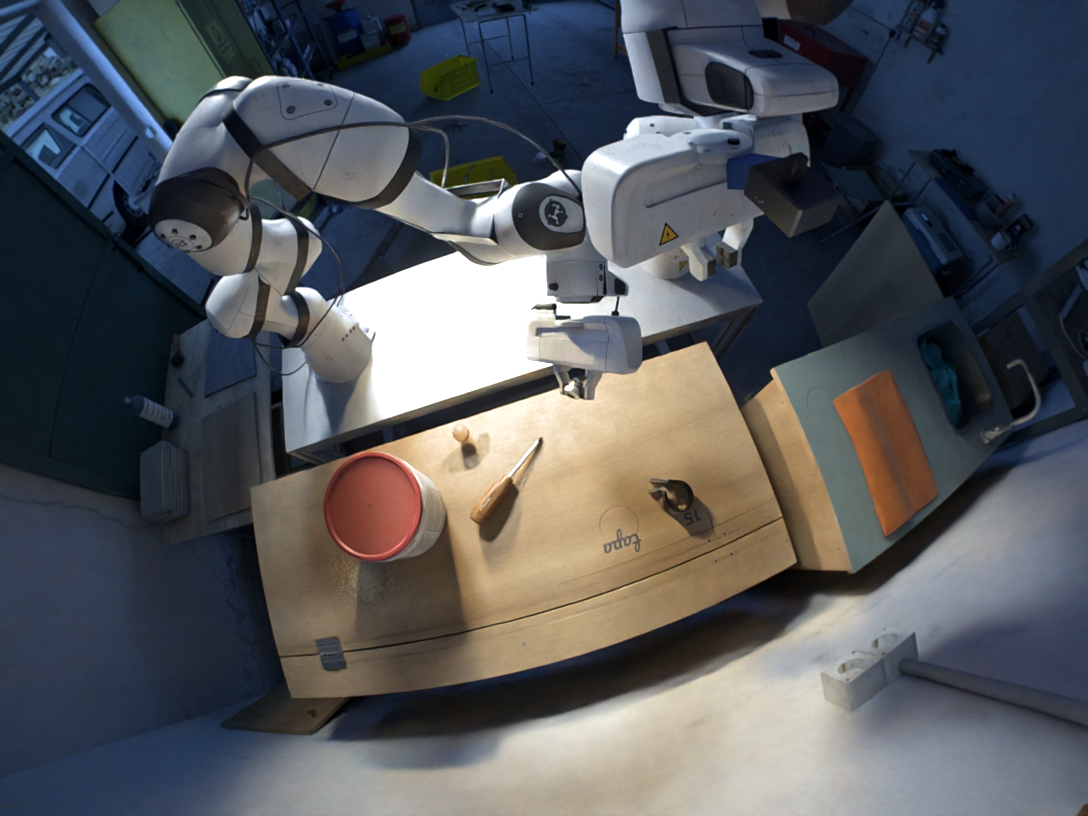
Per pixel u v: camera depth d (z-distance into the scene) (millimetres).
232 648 1107
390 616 680
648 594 649
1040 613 166
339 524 611
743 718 405
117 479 835
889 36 1086
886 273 944
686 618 1052
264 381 1040
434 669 638
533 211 426
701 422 745
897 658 290
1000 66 601
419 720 781
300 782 447
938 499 534
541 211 429
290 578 720
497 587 684
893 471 556
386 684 632
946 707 178
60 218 655
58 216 645
